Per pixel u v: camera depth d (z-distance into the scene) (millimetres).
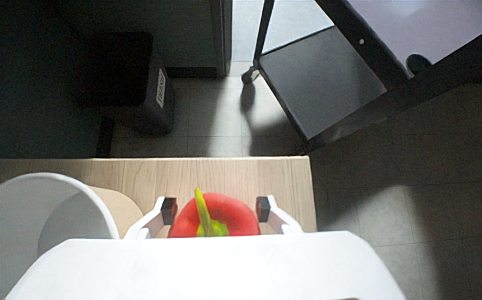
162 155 960
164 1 628
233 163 221
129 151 959
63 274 83
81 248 96
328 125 826
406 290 828
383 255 868
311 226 205
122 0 616
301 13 1250
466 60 249
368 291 85
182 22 716
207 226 130
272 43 1172
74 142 725
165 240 106
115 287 81
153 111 706
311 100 857
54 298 74
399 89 357
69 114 701
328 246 107
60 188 172
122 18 685
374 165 986
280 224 138
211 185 213
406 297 820
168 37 787
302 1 1281
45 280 79
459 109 1101
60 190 176
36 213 175
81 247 97
